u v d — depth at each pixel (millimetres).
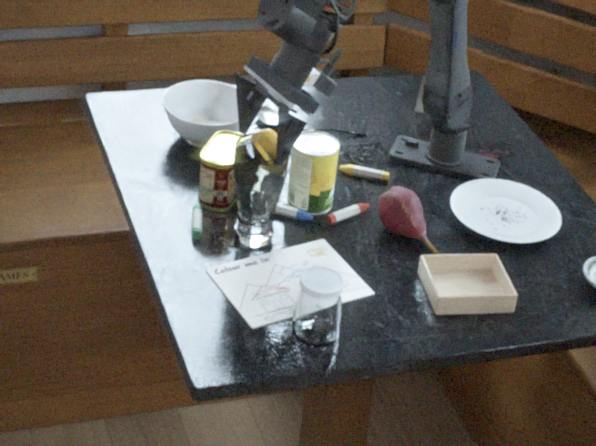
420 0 3008
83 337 2698
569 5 2865
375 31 3047
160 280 1924
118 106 2339
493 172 2271
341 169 2232
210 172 2060
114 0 2810
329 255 2021
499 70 2975
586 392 2432
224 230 2050
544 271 2055
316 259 2008
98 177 2686
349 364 1812
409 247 2069
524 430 2674
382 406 2948
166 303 1880
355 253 2038
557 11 3285
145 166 2181
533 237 2104
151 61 2889
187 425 2826
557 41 2897
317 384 1799
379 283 1979
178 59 2908
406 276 2002
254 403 2909
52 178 2664
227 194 2079
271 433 2834
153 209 2077
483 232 2095
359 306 1925
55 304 2635
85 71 2846
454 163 2269
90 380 2757
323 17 1877
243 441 2804
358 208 2123
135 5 2830
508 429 2741
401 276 2001
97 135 2263
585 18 3226
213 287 1924
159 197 2108
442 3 2067
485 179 2233
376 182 2222
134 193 2110
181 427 2818
